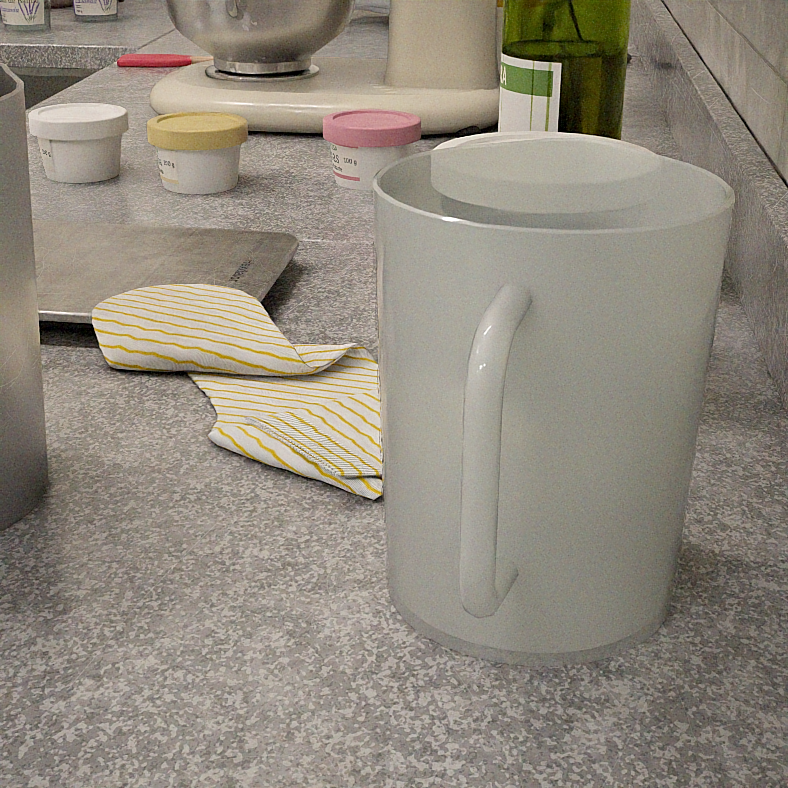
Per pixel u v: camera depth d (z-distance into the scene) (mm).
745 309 758
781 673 436
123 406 631
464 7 1187
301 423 598
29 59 1682
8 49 1680
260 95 1184
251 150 1133
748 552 509
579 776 387
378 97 1177
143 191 1002
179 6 1201
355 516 533
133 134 1188
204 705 417
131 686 426
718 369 682
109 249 803
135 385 655
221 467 572
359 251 866
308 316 750
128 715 412
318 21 1201
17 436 514
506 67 790
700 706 419
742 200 788
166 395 644
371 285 802
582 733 406
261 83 1228
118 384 656
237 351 657
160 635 453
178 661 439
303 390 645
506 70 790
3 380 499
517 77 782
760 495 553
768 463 581
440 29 1196
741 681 432
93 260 783
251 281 749
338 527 524
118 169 1046
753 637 455
